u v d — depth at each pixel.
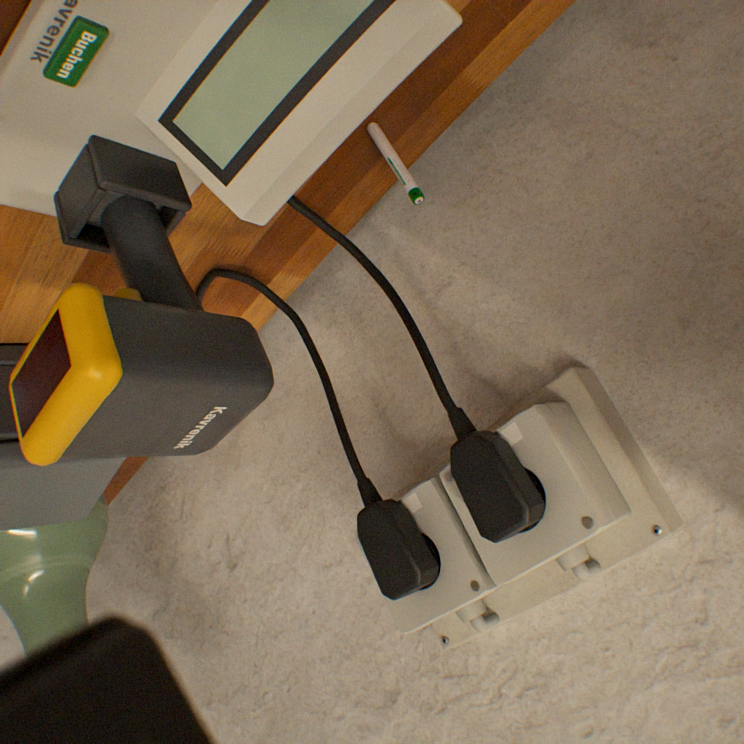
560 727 0.435
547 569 0.416
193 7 0.267
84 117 0.291
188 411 0.258
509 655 0.469
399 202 0.552
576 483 0.352
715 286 0.383
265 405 0.655
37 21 0.236
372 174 0.479
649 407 0.409
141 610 0.824
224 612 0.697
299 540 0.618
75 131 0.295
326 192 0.474
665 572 0.397
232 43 0.278
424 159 0.536
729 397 0.376
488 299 0.495
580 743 0.424
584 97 0.442
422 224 0.536
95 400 0.217
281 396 0.641
